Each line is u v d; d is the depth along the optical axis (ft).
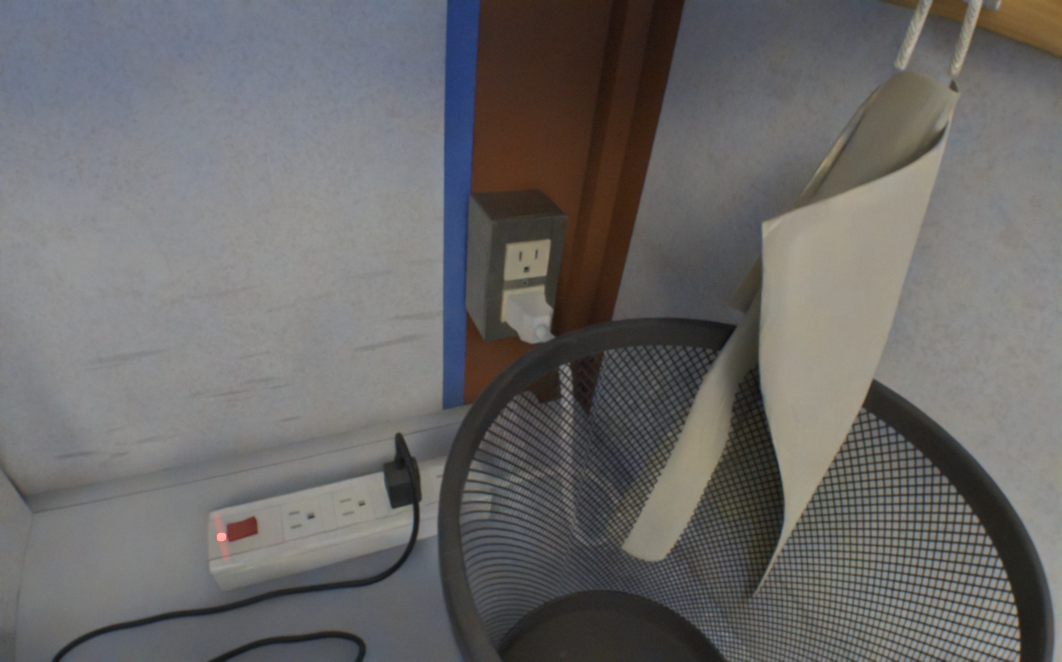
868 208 0.538
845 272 0.587
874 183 0.519
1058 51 0.505
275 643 1.188
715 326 0.864
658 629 1.314
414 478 1.226
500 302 1.360
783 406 0.706
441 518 0.535
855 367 0.700
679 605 1.248
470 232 1.370
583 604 1.319
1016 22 0.543
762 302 0.592
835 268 0.579
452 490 0.561
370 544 1.377
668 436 1.067
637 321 0.850
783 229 0.530
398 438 1.262
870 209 0.539
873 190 0.524
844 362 0.686
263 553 1.256
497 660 0.430
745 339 0.835
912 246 0.627
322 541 1.303
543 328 1.284
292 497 1.393
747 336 0.831
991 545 0.618
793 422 0.719
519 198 1.335
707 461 0.984
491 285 1.317
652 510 1.101
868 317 0.651
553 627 1.296
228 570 1.222
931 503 0.725
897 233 0.580
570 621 1.313
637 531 1.152
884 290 0.634
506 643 1.202
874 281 0.613
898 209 0.555
